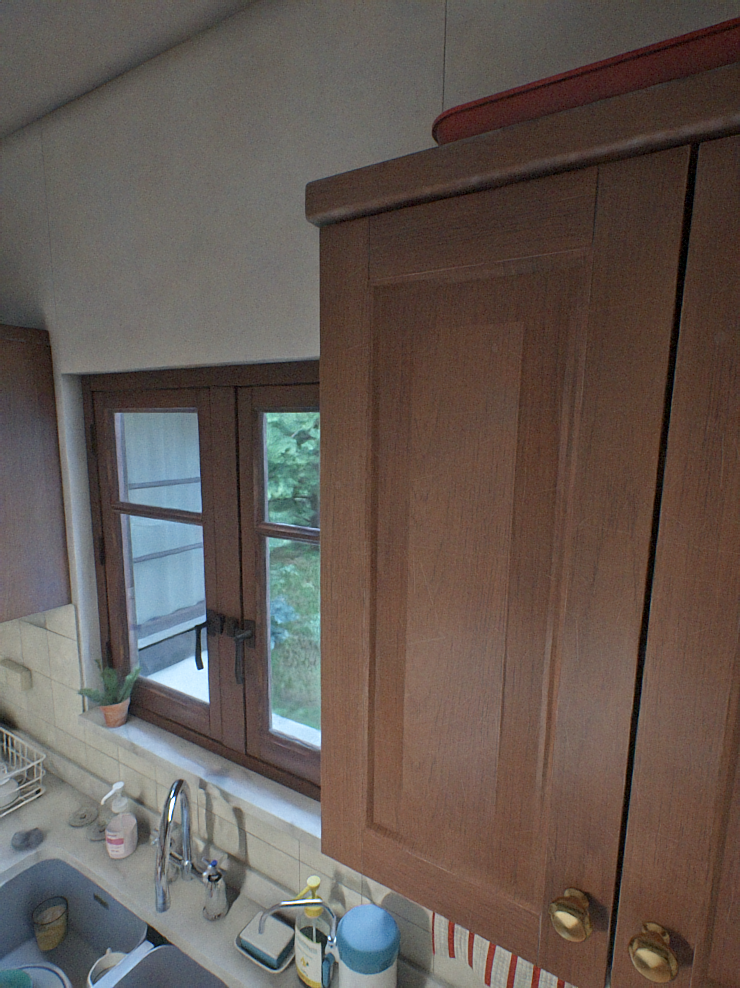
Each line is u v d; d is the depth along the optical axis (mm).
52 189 1246
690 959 417
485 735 485
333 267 500
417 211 451
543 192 398
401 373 483
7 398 1264
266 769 1205
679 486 377
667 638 394
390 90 788
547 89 401
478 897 511
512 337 425
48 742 1612
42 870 1325
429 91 759
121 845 1281
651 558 673
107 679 1428
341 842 595
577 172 384
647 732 411
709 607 378
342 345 507
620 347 385
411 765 532
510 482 441
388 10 774
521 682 464
